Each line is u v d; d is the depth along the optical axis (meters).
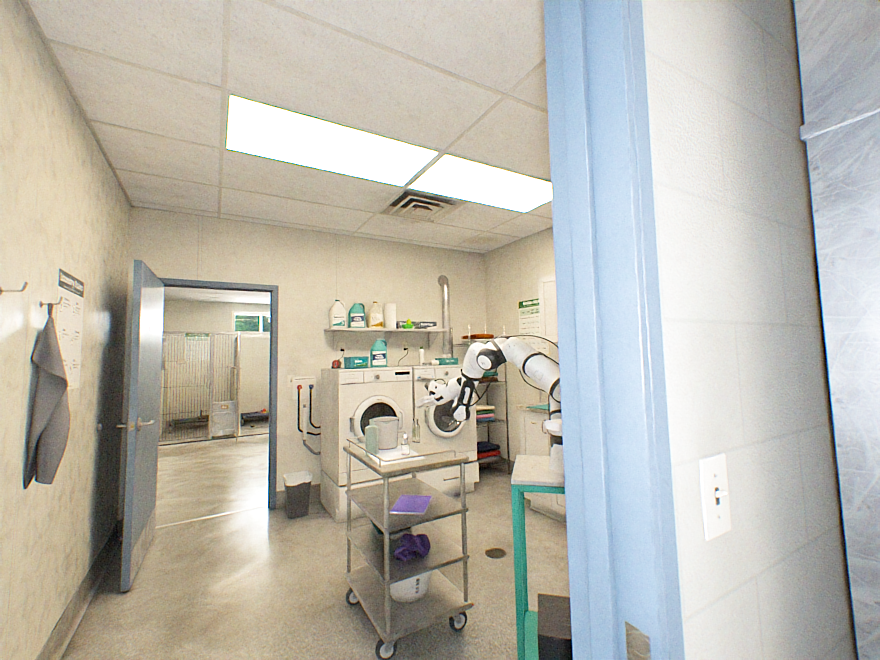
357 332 4.168
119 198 2.896
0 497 1.351
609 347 0.556
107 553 2.781
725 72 0.719
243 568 2.621
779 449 0.711
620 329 0.542
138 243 3.292
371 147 2.435
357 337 4.164
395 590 1.960
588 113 0.590
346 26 1.547
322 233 4.064
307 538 3.029
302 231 3.965
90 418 2.320
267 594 2.327
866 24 0.565
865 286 0.559
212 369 7.047
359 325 4.027
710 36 0.701
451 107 2.064
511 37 1.618
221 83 1.848
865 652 0.554
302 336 3.886
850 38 0.578
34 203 1.549
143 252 3.304
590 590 0.561
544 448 3.275
